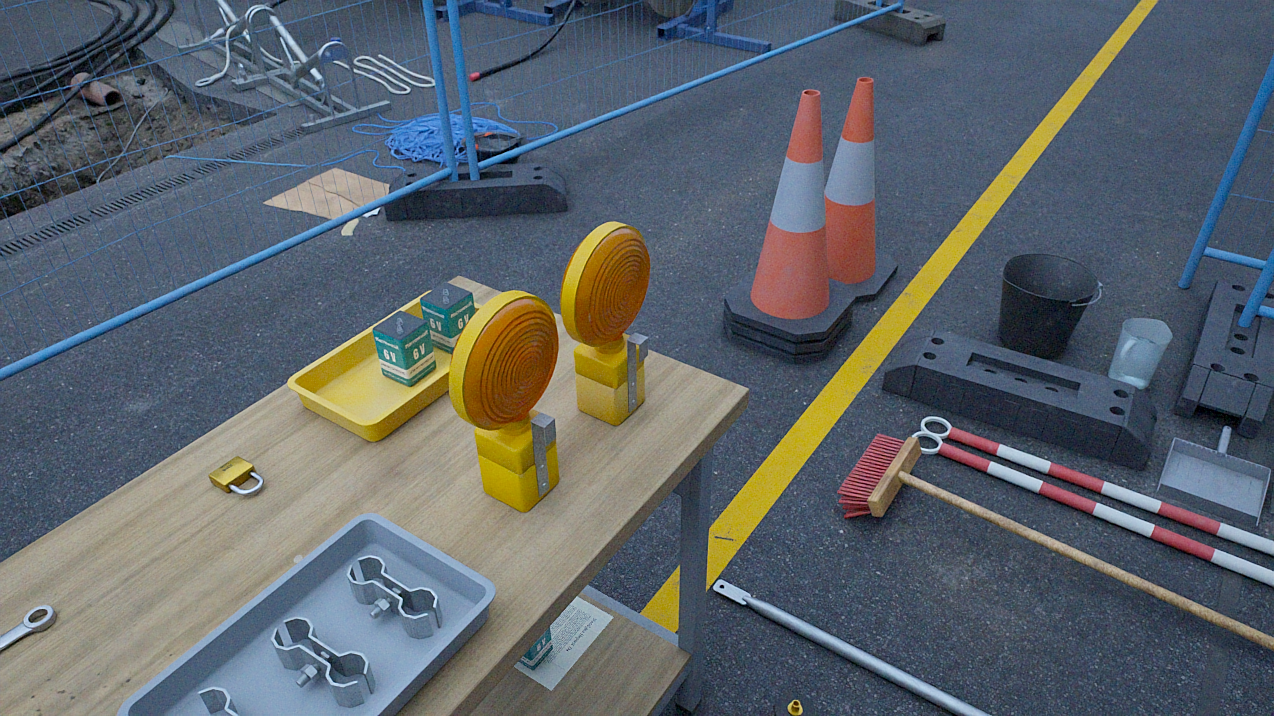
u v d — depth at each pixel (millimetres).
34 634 1087
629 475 1300
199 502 1263
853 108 3028
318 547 1129
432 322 1514
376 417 1332
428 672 1017
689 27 5775
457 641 1047
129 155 5200
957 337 2853
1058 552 2235
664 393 1452
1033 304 2846
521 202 3812
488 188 3758
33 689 1026
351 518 1236
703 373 1494
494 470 1224
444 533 1213
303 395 1379
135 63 5810
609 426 1388
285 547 1195
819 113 2662
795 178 2750
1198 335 2951
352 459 1332
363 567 1130
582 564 1168
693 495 1558
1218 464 2559
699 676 1905
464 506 1253
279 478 1301
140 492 1280
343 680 1028
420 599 1094
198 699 1010
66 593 1136
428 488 1282
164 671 987
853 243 3240
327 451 1347
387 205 3755
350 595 1125
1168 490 2482
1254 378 2689
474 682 1029
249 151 4409
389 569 1159
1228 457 2532
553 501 1259
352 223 3785
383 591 1087
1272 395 2623
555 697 1747
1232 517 2401
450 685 1026
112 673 1042
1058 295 3052
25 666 1051
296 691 1017
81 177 5082
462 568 1100
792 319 2965
